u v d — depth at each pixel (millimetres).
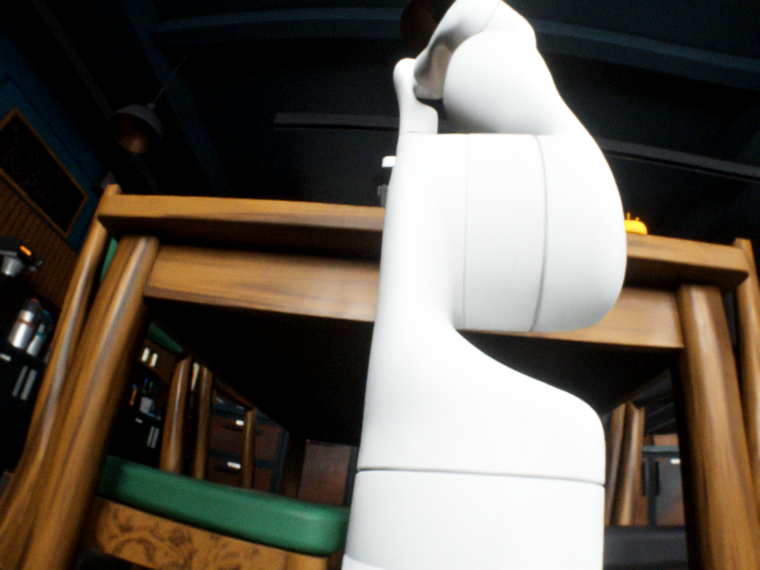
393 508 122
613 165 3316
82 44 2597
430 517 114
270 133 3534
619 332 428
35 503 344
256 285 470
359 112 3247
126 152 3276
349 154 3663
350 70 2913
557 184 161
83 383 404
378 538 120
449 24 474
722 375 381
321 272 475
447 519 112
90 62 2916
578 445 124
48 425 458
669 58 2238
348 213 449
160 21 2585
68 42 2363
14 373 2276
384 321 149
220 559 384
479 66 297
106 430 412
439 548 109
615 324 433
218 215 456
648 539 395
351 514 143
